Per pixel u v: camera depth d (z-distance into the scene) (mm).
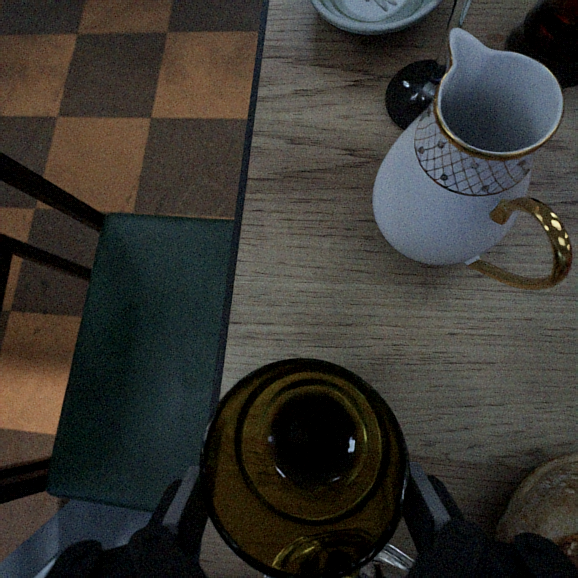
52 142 1200
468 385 222
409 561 206
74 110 1217
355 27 254
